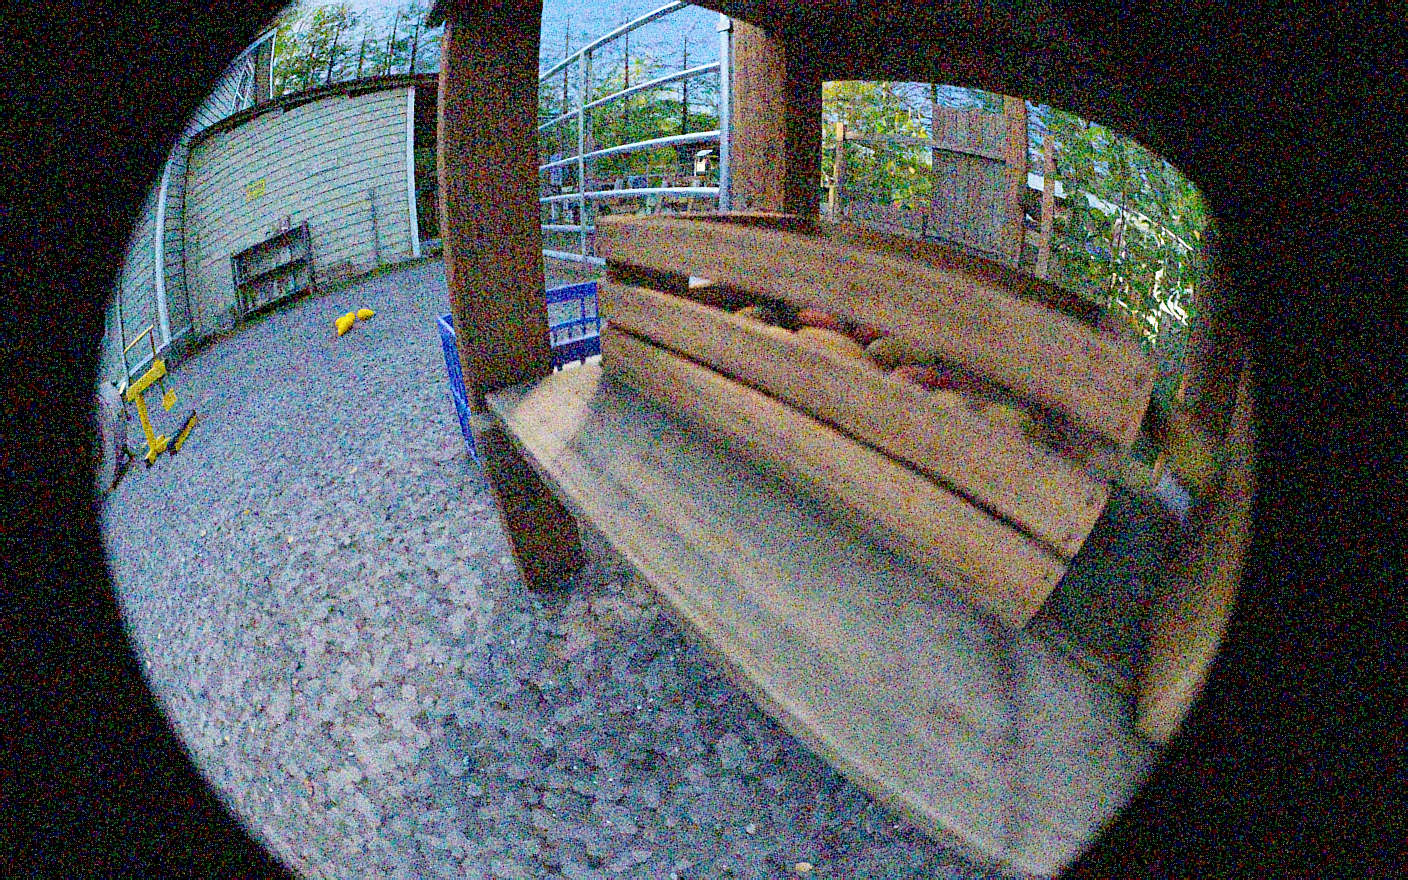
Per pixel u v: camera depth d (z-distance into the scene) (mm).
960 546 182
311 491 692
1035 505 143
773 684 159
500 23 221
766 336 245
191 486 642
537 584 546
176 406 1174
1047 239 1872
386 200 3871
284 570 504
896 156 3700
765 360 252
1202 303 121
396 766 299
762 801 311
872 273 178
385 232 4066
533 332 403
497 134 287
